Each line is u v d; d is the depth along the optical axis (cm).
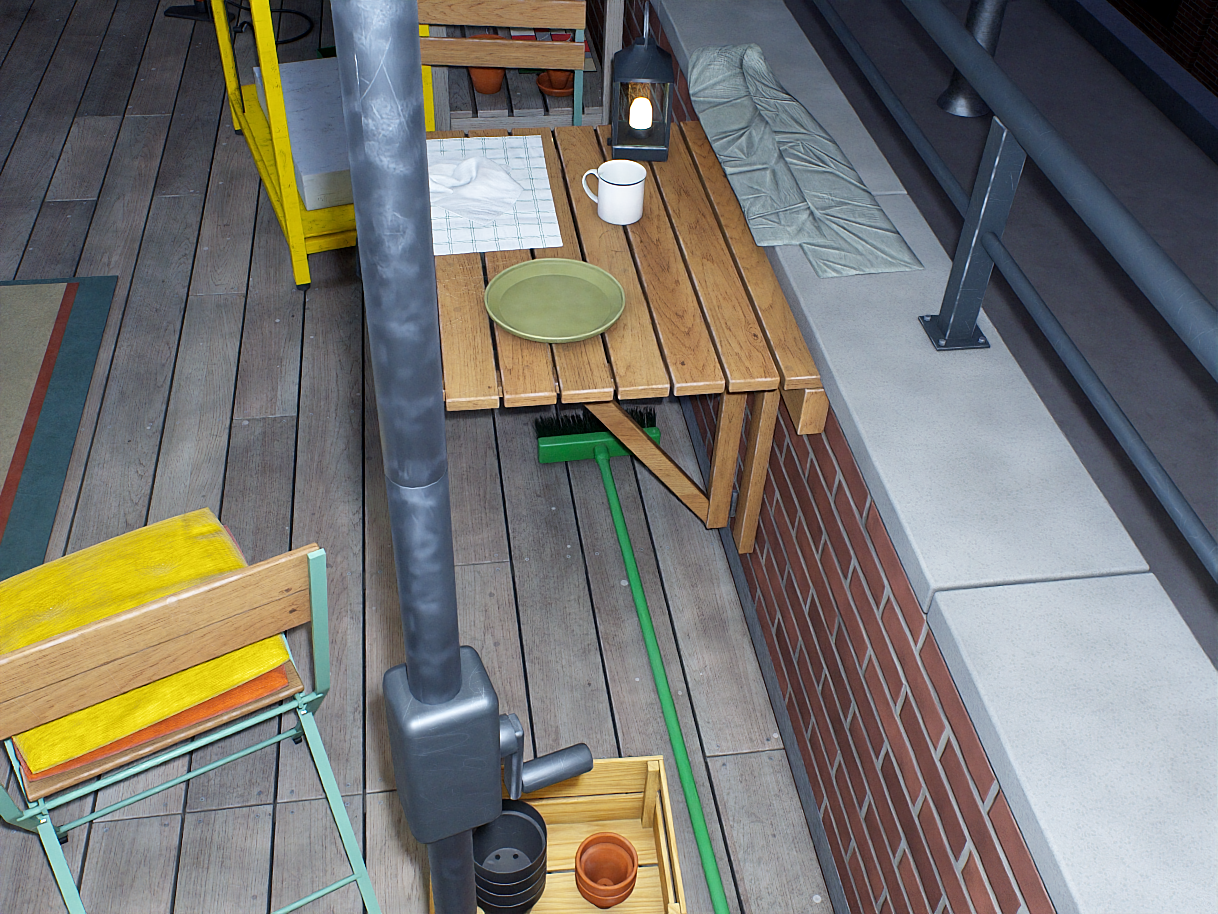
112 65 399.3
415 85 54.7
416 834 92.4
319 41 421.0
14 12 427.2
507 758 96.6
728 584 240.1
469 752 87.3
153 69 398.3
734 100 224.1
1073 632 132.4
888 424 157.4
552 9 252.7
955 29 163.9
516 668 222.6
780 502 204.6
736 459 213.5
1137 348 305.4
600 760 187.7
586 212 201.2
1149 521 258.8
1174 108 399.4
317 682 157.2
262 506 250.8
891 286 181.3
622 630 230.3
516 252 191.5
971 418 159.0
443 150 214.8
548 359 171.3
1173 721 124.0
